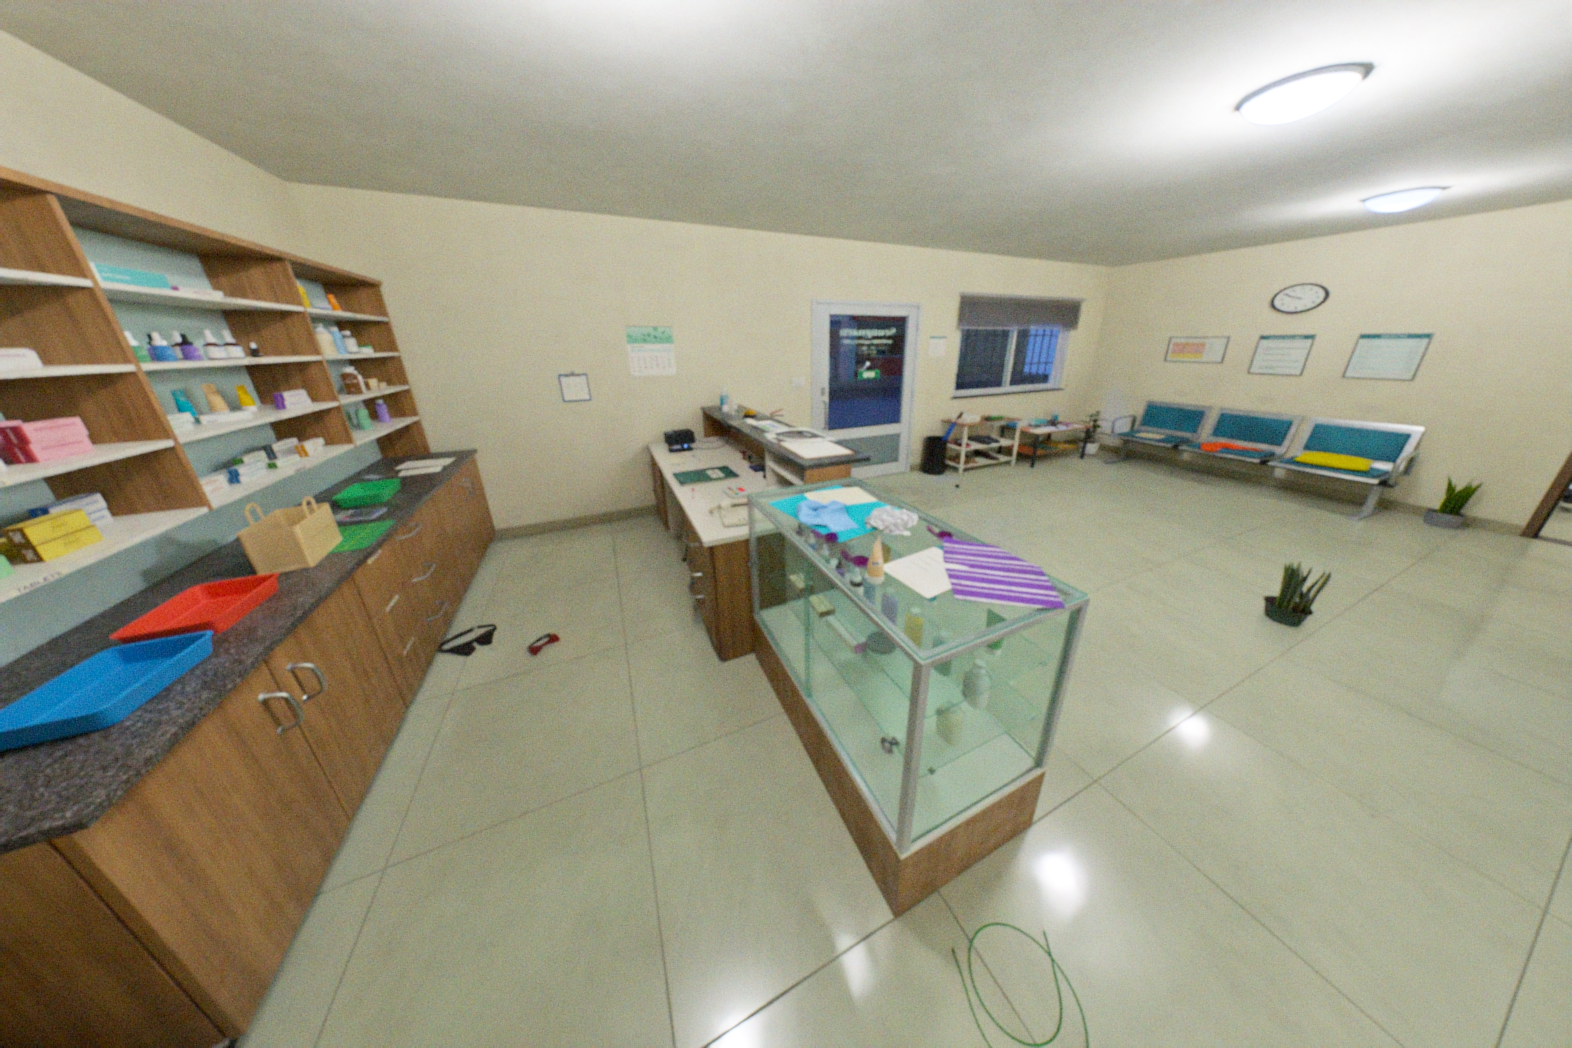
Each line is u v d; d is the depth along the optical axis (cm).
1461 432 285.1
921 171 193.0
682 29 104.3
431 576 175.2
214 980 71.7
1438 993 83.1
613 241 259.4
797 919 94.6
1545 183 215.5
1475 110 145.1
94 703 75.1
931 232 301.9
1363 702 149.4
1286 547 260.3
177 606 99.1
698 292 288.3
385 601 139.6
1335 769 126.4
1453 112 146.3
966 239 323.7
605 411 285.6
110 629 95.3
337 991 84.7
